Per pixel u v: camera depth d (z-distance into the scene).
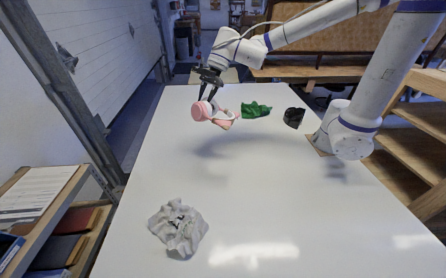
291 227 0.713
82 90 1.195
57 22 1.028
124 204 0.781
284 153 1.052
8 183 0.786
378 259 0.634
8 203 0.709
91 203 1.063
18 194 0.740
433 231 1.242
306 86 2.185
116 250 0.642
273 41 0.786
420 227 0.726
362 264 0.621
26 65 0.922
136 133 2.290
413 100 3.155
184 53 4.780
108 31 1.536
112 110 1.546
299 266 0.611
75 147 1.215
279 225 0.719
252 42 0.732
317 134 1.083
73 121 1.170
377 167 1.436
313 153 1.056
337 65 2.406
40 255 0.811
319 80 2.153
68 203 0.742
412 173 1.395
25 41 0.897
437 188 0.972
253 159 1.011
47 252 0.820
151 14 2.733
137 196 0.813
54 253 0.816
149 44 2.585
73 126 1.174
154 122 1.289
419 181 1.336
